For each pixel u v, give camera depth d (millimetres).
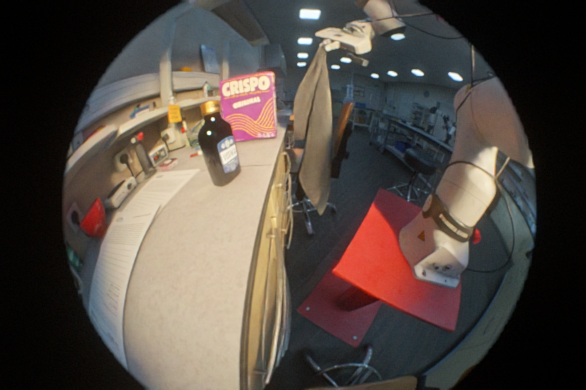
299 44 2064
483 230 968
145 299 71
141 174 321
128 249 105
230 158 206
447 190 148
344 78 4993
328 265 939
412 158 891
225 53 548
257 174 246
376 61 2417
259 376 111
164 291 87
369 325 598
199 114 686
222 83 261
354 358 458
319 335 594
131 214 157
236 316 88
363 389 128
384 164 2200
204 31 268
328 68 4562
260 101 325
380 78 4375
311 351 498
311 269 920
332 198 1473
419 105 2972
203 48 387
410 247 231
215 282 108
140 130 280
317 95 330
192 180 242
